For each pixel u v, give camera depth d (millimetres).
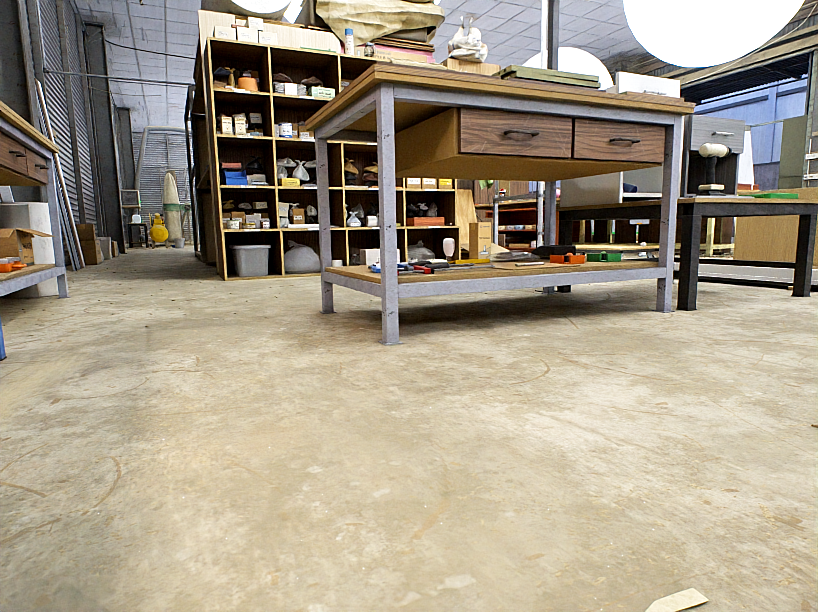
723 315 1967
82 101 9207
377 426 915
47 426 946
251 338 1707
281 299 2699
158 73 12697
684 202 2054
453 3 9098
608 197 2424
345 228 4159
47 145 2653
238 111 4137
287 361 1391
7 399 1107
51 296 3044
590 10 9504
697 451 789
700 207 2045
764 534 574
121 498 681
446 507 643
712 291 2683
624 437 846
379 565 534
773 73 11468
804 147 9433
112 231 10247
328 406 1025
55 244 2902
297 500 667
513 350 1467
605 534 580
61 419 981
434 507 644
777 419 911
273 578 517
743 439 829
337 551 559
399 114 1880
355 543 573
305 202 4449
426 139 1800
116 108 14946
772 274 3154
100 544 580
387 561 540
